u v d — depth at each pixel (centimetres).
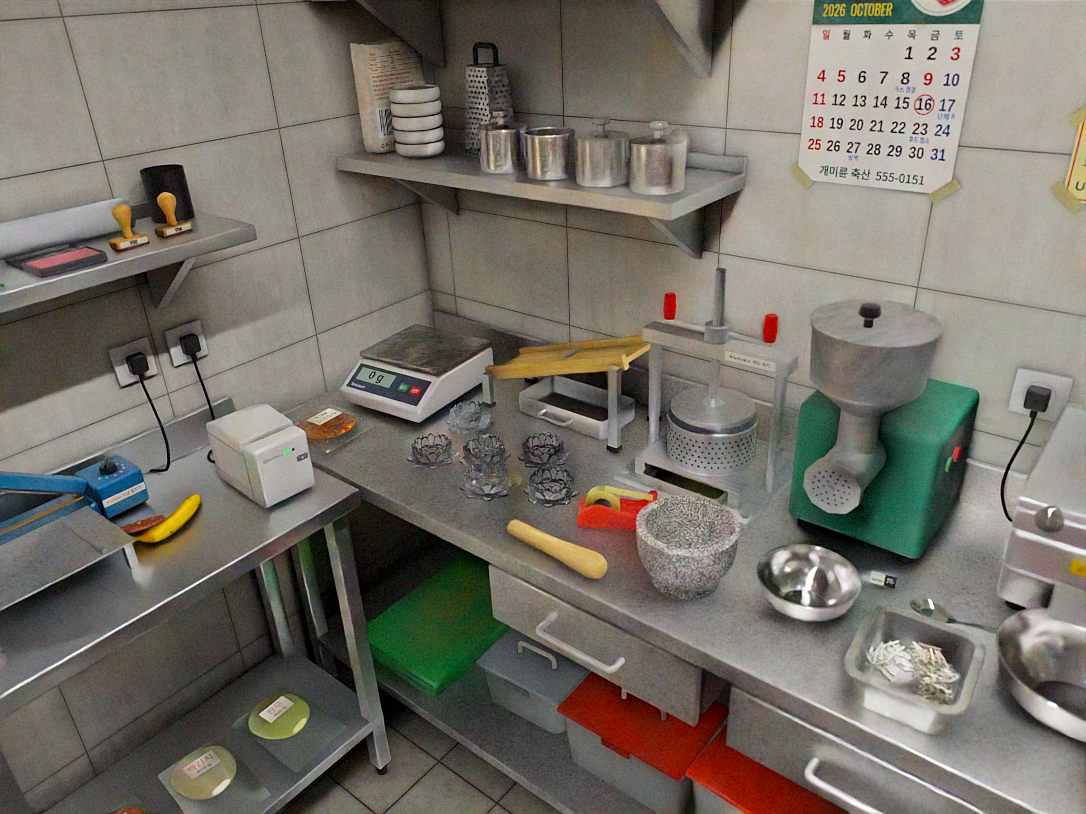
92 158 157.3
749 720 126.5
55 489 158.0
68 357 163.4
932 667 117.9
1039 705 106.4
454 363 200.4
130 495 166.6
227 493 172.6
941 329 120.8
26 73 145.3
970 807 106.9
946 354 151.4
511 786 205.4
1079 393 139.9
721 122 161.5
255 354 196.6
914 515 136.9
